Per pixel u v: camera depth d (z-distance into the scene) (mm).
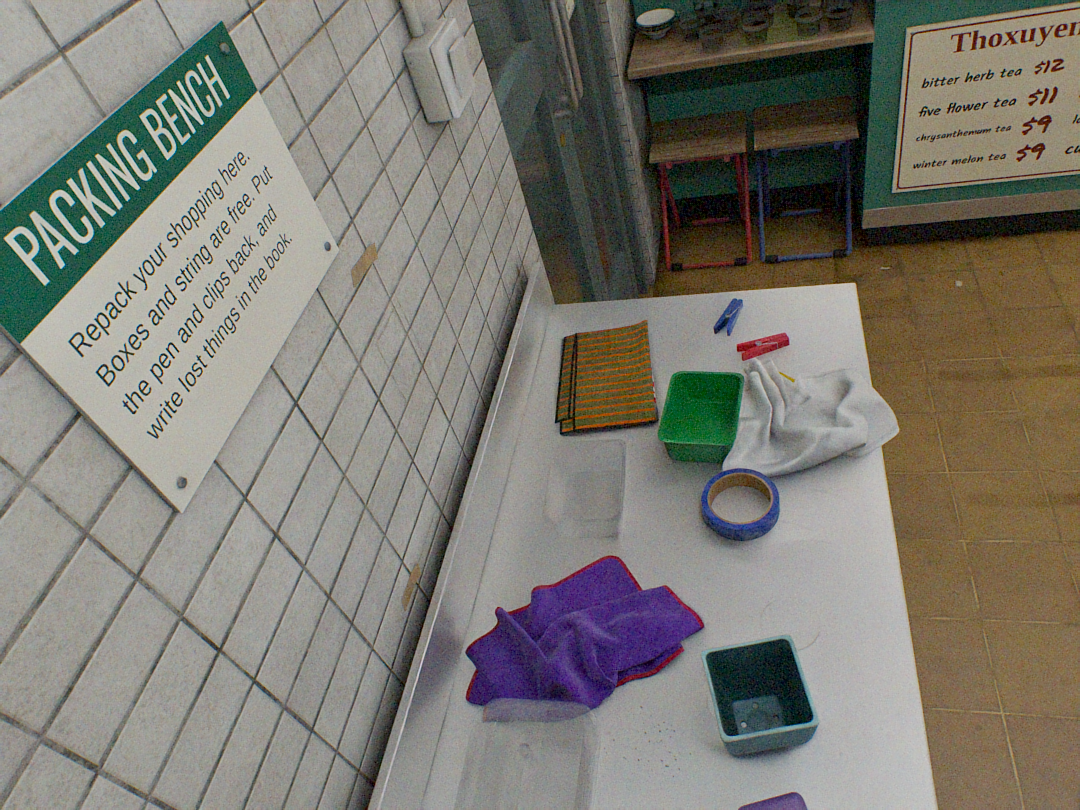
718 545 909
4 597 400
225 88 571
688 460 1001
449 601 860
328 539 690
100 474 460
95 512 455
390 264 822
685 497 968
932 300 2317
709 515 912
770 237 2718
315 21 700
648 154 2660
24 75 421
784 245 2668
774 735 670
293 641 635
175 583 514
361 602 741
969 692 1531
